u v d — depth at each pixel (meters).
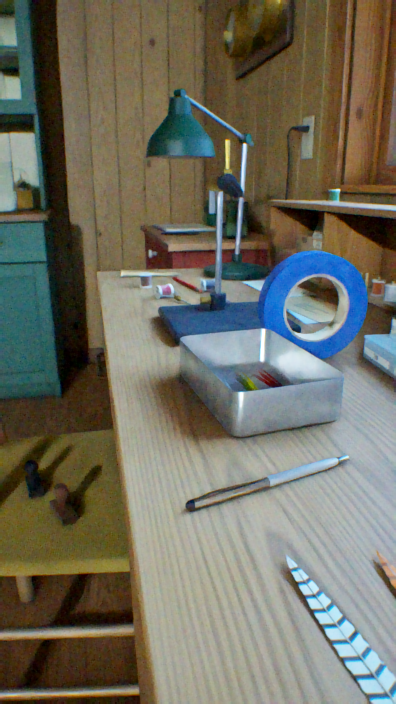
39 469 0.902
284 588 0.244
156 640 0.214
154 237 1.657
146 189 2.486
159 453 0.371
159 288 0.875
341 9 1.068
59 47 2.179
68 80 2.235
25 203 2.182
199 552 0.269
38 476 0.852
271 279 0.536
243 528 0.289
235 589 0.243
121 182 2.447
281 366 0.526
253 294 0.923
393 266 0.949
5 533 0.730
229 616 0.227
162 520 0.296
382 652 0.207
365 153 1.154
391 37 1.057
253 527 0.289
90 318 2.647
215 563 0.261
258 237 1.586
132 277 1.096
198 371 0.457
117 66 2.262
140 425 0.415
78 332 2.662
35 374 2.192
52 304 2.152
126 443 0.386
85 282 2.575
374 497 0.317
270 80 1.559
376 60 1.084
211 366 0.542
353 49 1.069
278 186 1.571
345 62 1.081
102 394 2.308
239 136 1.022
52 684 0.934
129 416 0.431
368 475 0.342
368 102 1.114
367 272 0.989
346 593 0.240
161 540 0.278
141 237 2.563
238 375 0.498
